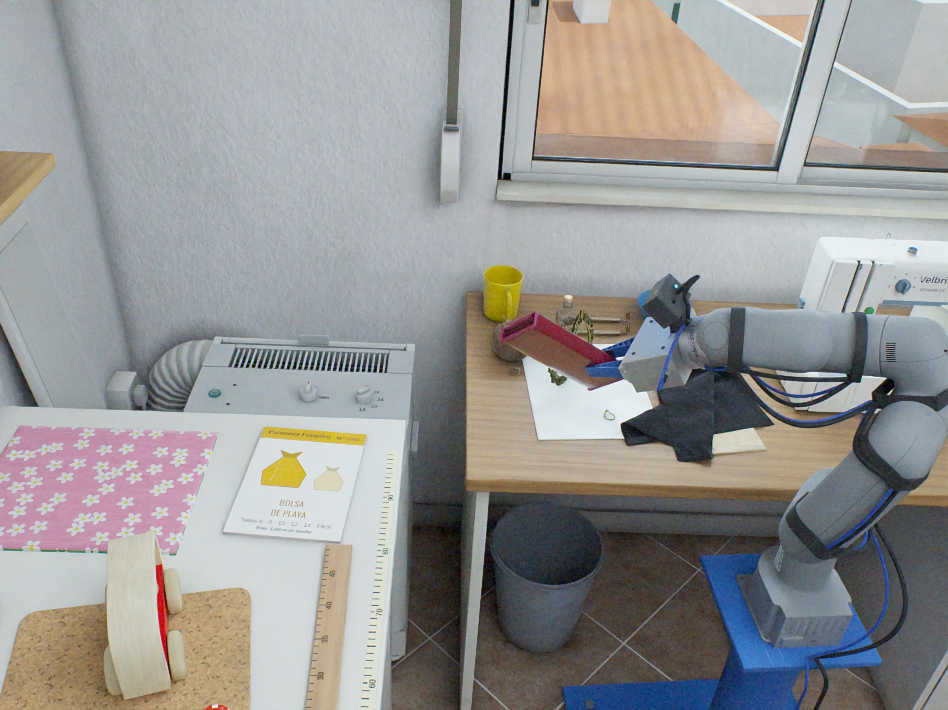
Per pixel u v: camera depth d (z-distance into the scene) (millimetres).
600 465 1422
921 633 1784
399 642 1869
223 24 1556
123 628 919
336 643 1047
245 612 1080
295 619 1078
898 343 1057
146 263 1838
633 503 2257
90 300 1740
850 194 1786
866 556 2023
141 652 923
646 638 2035
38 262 1447
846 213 1744
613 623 2065
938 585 1730
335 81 1616
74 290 1664
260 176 1725
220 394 1584
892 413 1052
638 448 1460
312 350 1711
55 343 1487
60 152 1581
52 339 1478
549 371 1538
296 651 1041
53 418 1359
